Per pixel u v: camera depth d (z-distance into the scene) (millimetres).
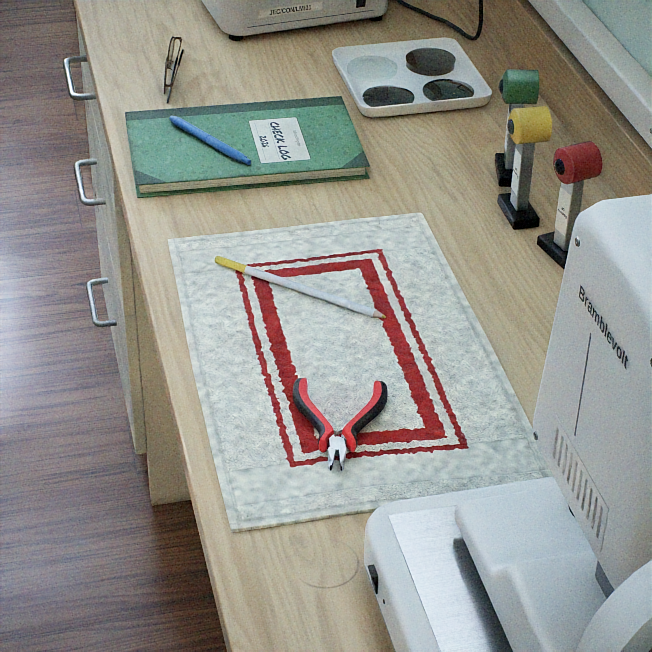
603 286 774
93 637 2081
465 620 1035
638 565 788
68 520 2271
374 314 1419
